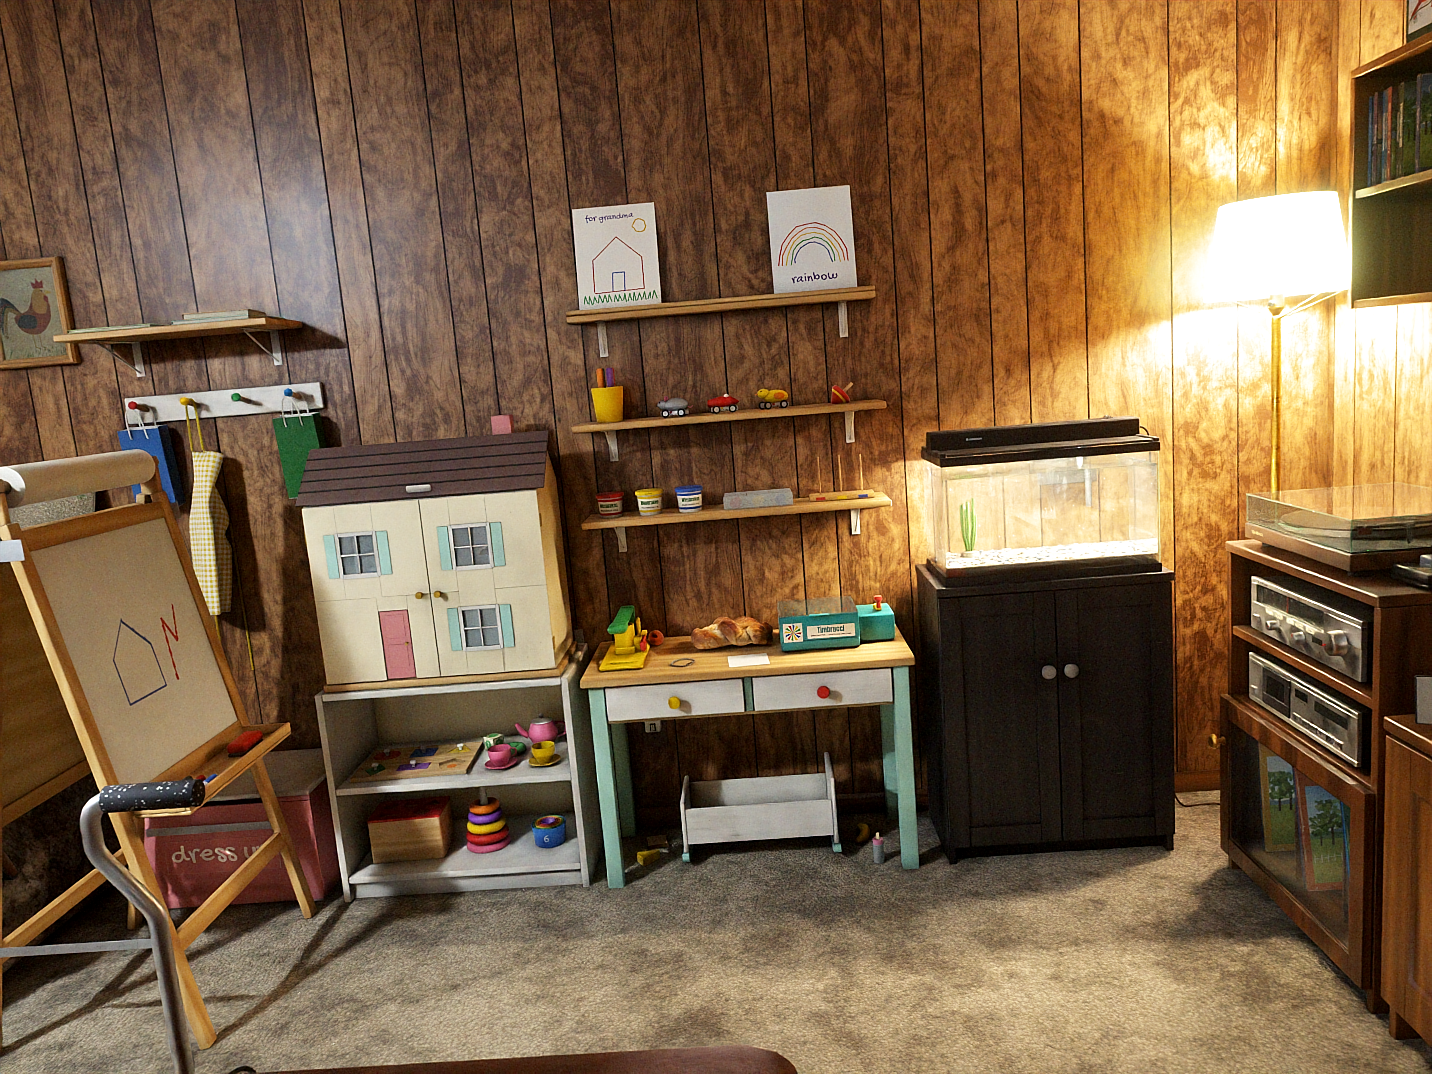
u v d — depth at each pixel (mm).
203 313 2664
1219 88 2702
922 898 2537
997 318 2809
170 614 2449
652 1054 1024
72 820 2734
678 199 2780
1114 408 2839
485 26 2722
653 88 2737
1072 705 2601
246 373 2882
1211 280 2590
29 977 2513
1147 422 2843
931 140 2740
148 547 2435
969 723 2624
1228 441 2845
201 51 2750
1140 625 2573
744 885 2673
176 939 2159
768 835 2770
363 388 2880
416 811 2842
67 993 2427
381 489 2621
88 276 2850
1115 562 2559
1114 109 2717
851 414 2854
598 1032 2121
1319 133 2714
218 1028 2241
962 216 2769
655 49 2721
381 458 2684
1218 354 2809
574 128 2757
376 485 2631
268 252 2828
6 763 2139
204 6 2732
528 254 2812
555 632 2688
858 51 2710
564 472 2904
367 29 2731
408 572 2624
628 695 2624
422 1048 2117
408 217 2804
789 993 2201
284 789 2721
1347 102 2630
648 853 2844
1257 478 2859
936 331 2818
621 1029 2124
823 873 2702
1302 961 2163
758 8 2699
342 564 2625
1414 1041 1898
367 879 2746
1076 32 2689
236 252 2830
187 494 2940
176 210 2816
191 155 2792
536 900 2682
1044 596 2559
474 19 2720
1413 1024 1816
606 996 2242
